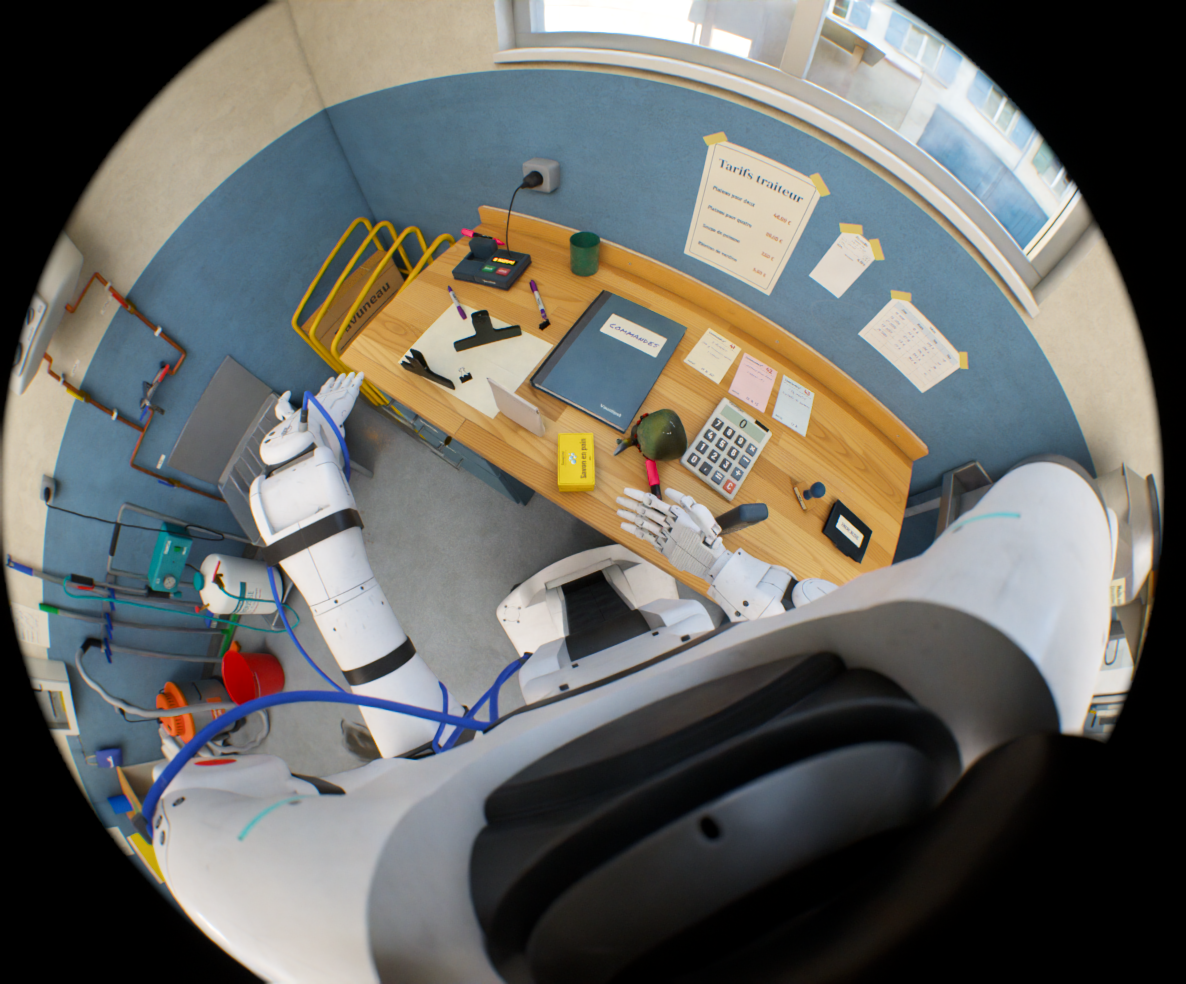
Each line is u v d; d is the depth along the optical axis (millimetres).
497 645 1315
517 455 663
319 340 1069
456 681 1273
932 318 385
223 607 869
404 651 297
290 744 1126
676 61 254
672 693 129
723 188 464
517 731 114
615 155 503
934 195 198
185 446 776
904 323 444
